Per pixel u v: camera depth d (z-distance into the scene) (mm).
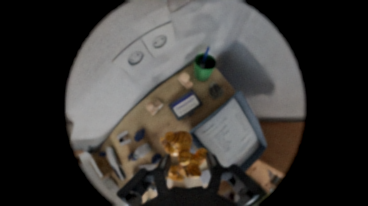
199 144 293
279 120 370
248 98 679
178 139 99
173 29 145
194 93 314
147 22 91
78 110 88
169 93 335
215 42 298
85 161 190
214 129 306
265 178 258
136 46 124
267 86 386
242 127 300
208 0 71
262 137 251
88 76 79
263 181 299
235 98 314
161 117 327
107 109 213
